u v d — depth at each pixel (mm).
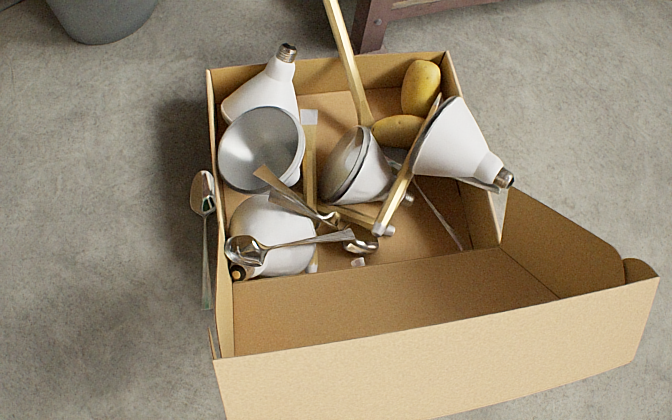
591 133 919
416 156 716
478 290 610
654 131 941
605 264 480
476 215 796
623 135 927
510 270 651
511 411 745
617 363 435
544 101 930
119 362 721
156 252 779
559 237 564
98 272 760
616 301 397
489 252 708
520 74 945
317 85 867
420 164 726
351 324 563
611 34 1014
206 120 857
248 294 645
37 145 817
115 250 774
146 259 774
